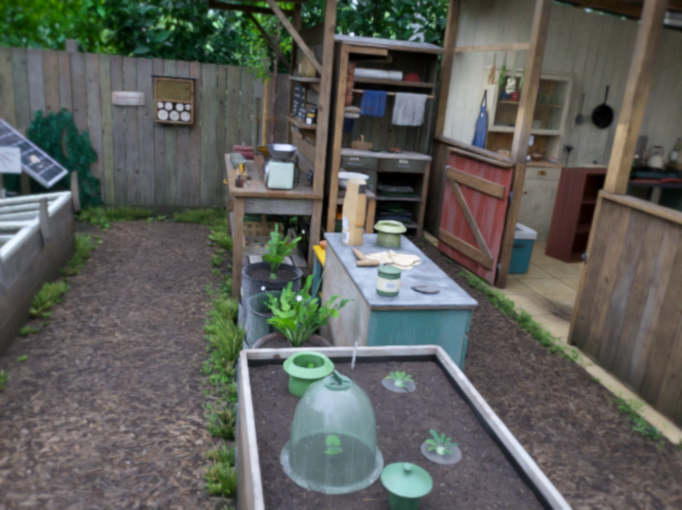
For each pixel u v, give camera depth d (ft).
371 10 21.758
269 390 6.682
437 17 22.934
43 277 12.874
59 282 13.823
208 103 19.232
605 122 21.659
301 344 8.514
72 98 18.510
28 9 19.982
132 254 16.196
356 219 10.040
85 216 18.912
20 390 9.355
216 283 14.642
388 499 5.003
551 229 19.313
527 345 12.615
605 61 21.034
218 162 19.881
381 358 7.563
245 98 19.414
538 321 13.955
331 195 12.640
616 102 21.626
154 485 7.554
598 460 8.849
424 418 6.390
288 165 12.489
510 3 19.669
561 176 18.796
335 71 12.349
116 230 18.275
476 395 6.588
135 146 19.173
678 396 9.826
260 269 12.141
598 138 21.931
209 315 12.757
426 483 4.906
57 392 9.400
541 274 17.536
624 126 11.115
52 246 13.581
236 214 12.366
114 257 15.871
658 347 10.273
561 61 20.683
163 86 18.742
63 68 18.014
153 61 18.490
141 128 19.025
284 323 7.863
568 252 18.800
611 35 20.774
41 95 18.127
